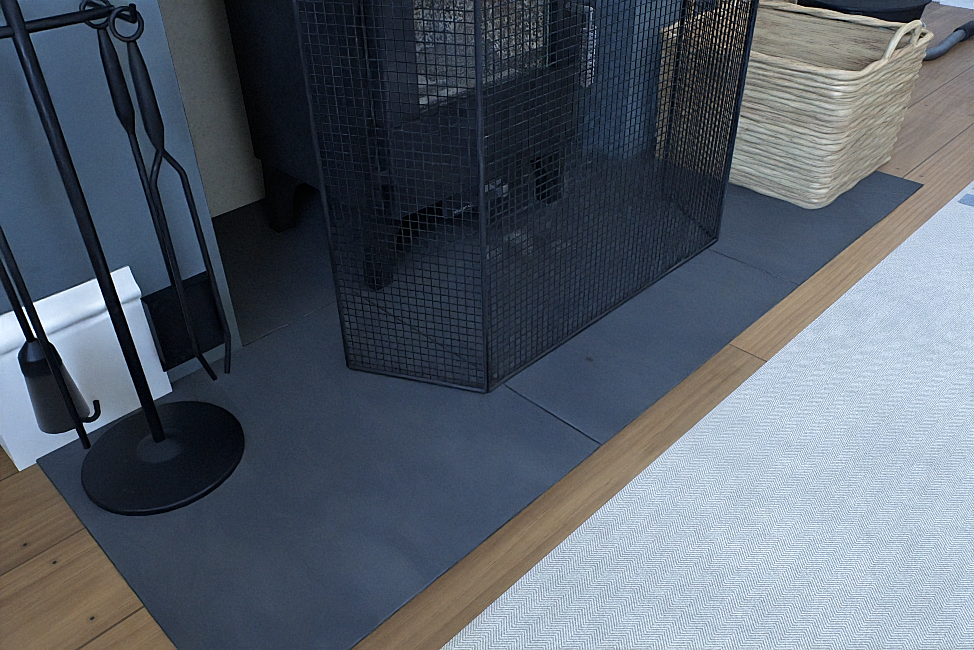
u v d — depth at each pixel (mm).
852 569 823
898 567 824
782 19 1700
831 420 1006
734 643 757
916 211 1470
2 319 896
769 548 846
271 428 1015
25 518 907
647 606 791
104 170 917
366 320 1208
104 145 906
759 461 951
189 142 977
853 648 750
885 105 1481
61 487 939
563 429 1004
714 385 1076
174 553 857
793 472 935
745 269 1307
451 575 833
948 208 1465
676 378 1082
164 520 895
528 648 757
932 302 1217
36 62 701
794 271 1299
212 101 1404
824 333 1157
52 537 884
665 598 799
